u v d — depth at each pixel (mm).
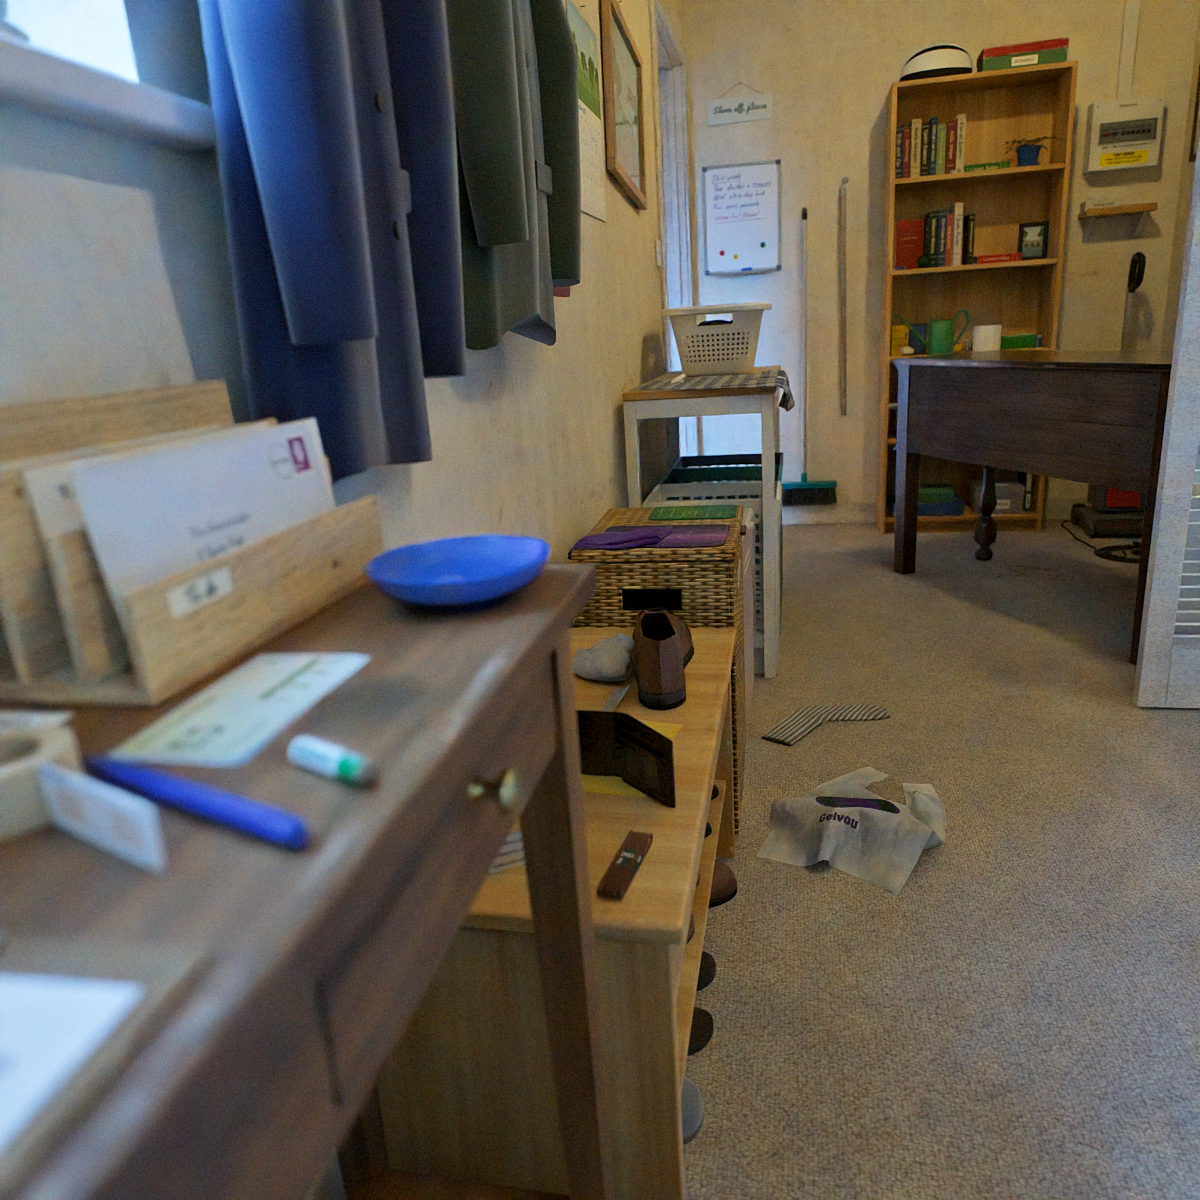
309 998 323
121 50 650
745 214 3972
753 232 3987
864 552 3744
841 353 4033
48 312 575
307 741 378
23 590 465
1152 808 1757
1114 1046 1209
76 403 543
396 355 872
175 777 379
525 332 1390
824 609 3063
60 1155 202
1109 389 2383
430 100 903
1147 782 1851
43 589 477
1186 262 1892
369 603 612
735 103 3849
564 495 1866
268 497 593
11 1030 235
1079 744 2026
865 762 2011
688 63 3849
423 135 910
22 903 297
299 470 630
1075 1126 1097
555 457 1796
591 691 1344
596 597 1663
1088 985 1319
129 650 485
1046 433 2613
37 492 469
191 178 712
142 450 542
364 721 422
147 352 663
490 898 867
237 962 262
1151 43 3500
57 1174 197
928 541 3849
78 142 600
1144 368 2262
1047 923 1455
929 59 3445
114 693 458
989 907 1503
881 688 2396
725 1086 1188
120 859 320
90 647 460
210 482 542
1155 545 2057
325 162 636
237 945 269
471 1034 899
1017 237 3765
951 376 2968
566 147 1380
